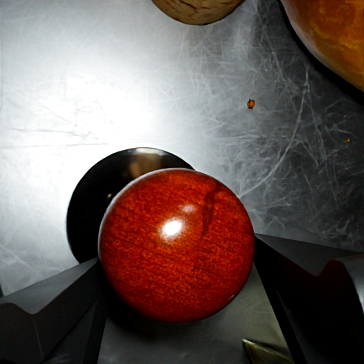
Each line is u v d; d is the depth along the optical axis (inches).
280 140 9.07
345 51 7.36
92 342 5.38
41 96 8.23
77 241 7.97
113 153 8.05
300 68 9.07
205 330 8.96
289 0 7.92
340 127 9.28
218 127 8.83
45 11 8.18
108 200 7.78
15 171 8.20
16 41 8.12
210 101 8.78
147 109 8.57
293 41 9.02
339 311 3.66
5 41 8.09
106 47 8.39
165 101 8.63
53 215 8.35
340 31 7.26
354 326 3.90
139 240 4.99
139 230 5.01
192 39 8.67
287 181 9.13
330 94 9.21
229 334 9.05
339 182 9.33
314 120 9.17
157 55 8.56
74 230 7.95
